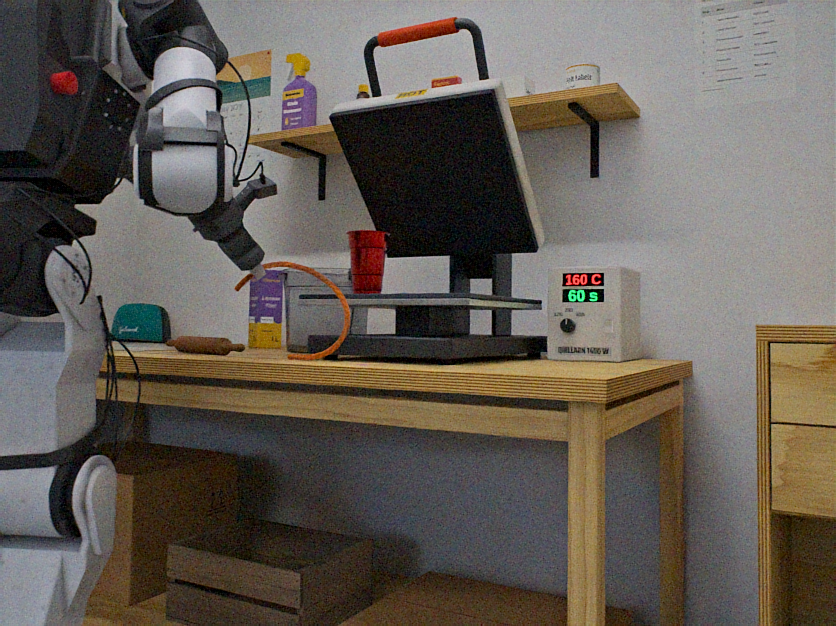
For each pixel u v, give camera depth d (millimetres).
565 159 1900
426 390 1203
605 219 1841
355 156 1653
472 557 1967
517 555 1907
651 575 1745
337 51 2268
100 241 2530
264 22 2417
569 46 1910
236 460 2098
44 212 1097
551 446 1879
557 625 1538
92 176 1164
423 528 2042
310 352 1481
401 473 2085
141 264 2639
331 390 2215
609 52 1858
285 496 2277
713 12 1741
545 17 1946
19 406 1155
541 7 1953
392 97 1563
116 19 1164
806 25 1645
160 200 1045
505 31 1999
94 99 1128
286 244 2326
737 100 1706
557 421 1113
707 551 1689
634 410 1284
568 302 1599
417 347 1363
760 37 1689
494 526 1942
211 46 1163
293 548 1869
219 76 2501
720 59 1728
